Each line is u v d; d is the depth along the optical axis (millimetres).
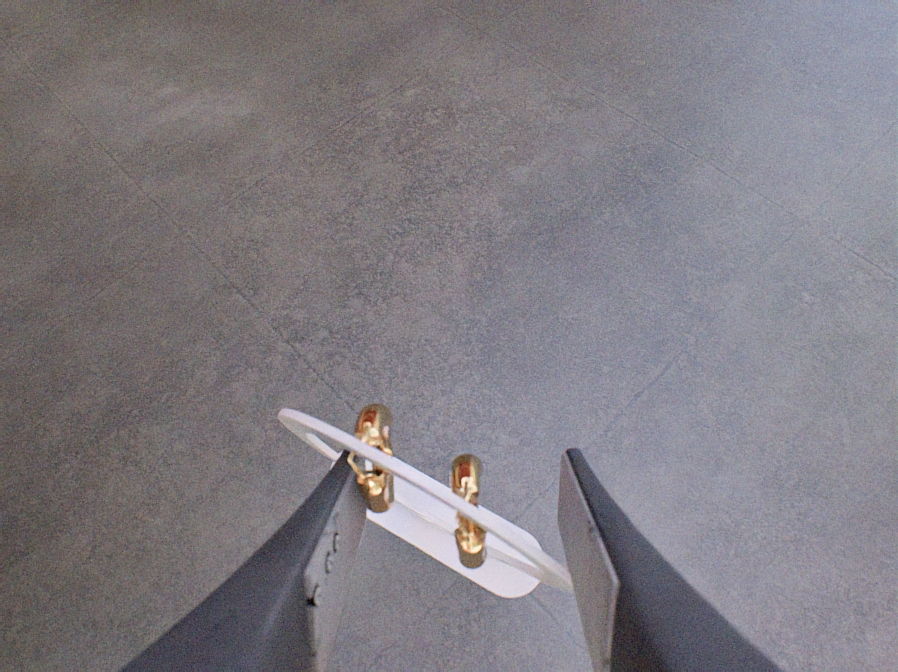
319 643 103
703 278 347
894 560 269
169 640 79
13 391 341
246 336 348
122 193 409
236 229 387
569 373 324
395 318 347
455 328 342
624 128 407
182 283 369
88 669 270
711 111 409
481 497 296
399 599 276
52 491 311
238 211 394
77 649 274
